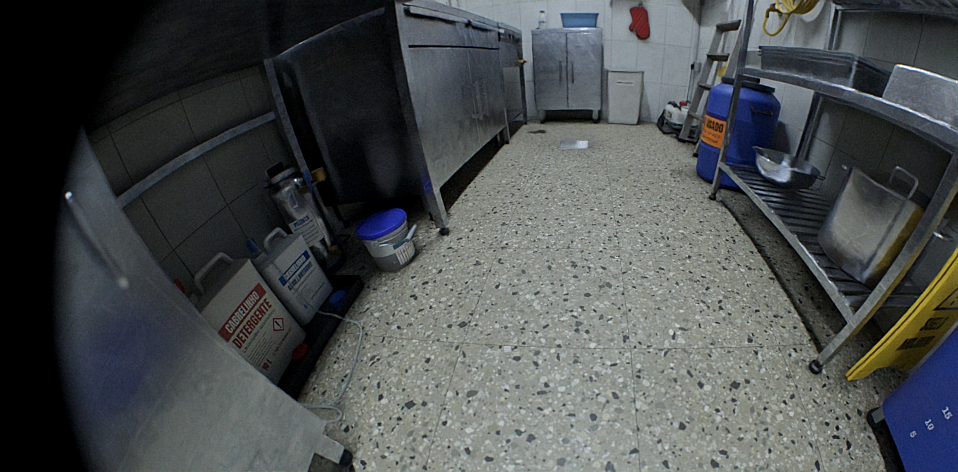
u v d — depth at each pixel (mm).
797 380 583
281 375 562
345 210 1107
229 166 533
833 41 660
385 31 578
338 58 608
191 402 151
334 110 736
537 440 517
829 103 820
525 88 2427
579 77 2102
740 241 1009
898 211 405
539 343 686
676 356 654
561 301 786
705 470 461
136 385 87
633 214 1135
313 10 334
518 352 667
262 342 507
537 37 1853
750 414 535
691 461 476
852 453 431
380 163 906
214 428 174
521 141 1989
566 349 673
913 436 325
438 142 970
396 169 928
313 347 604
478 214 1152
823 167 945
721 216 1147
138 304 98
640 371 628
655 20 1906
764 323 718
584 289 820
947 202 243
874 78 405
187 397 147
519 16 1918
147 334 108
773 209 797
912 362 486
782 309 754
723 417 537
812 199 894
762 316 736
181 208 388
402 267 901
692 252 950
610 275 863
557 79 2118
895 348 434
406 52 593
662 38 2023
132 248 89
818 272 593
